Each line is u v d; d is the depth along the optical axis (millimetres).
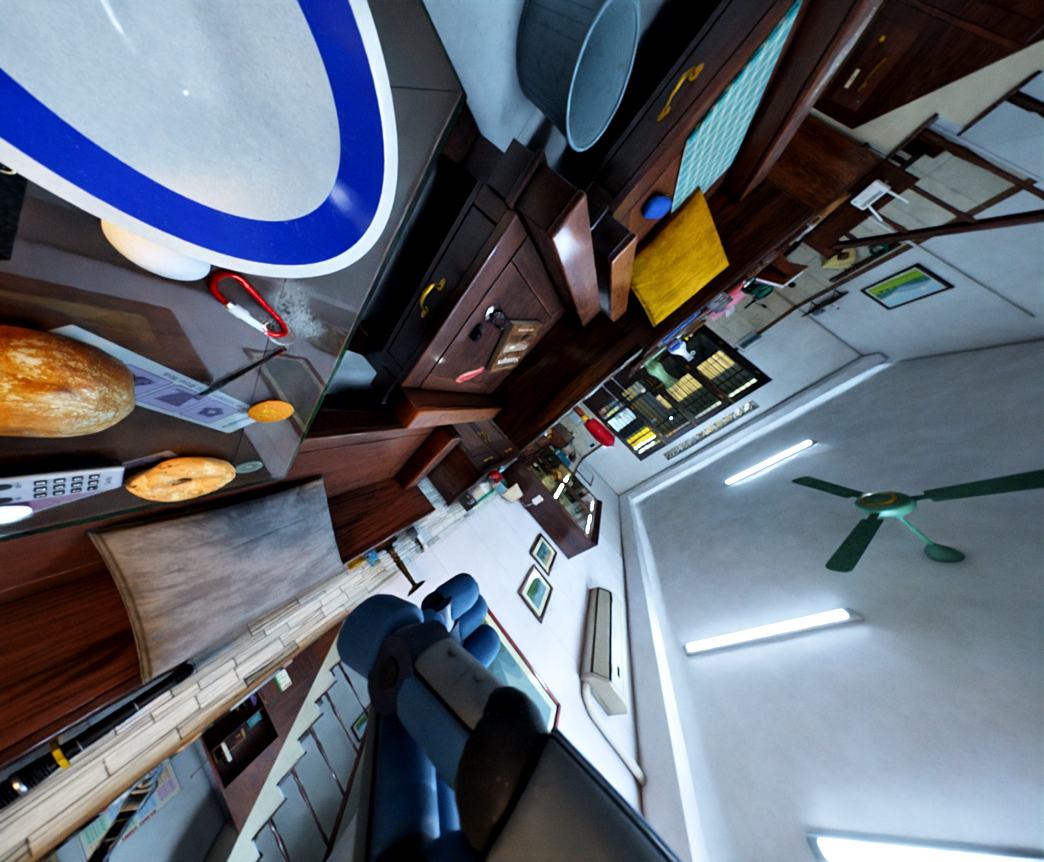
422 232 753
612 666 1543
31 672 472
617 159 694
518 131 695
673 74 616
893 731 1090
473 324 721
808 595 1733
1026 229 1854
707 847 1151
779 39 565
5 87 96
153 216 133
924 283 2515
